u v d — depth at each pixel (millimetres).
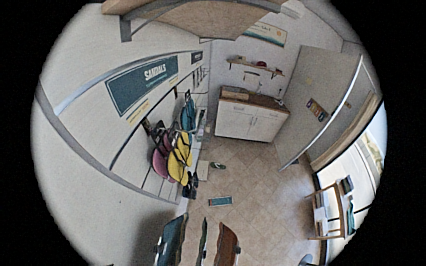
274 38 921
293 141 1278
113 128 148
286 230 772
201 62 819
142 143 254
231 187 1375
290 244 571
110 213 108
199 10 122
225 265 179
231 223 991
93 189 87
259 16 108
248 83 1611
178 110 510
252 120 1539
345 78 298
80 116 72
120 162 170
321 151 1306
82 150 84
